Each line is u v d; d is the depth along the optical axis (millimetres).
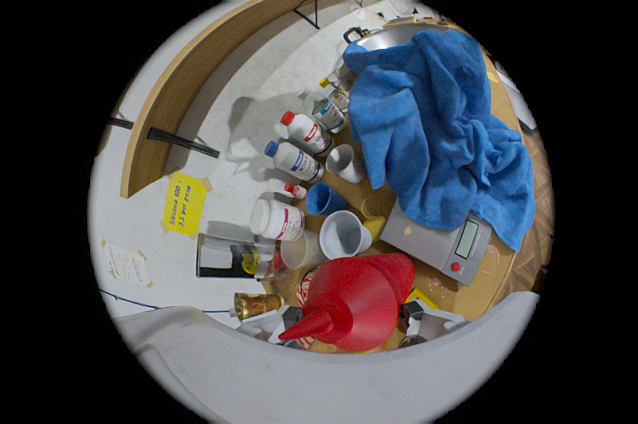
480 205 114
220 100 212
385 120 123
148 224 181
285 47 211
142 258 168
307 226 403
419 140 129
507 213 84
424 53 53
